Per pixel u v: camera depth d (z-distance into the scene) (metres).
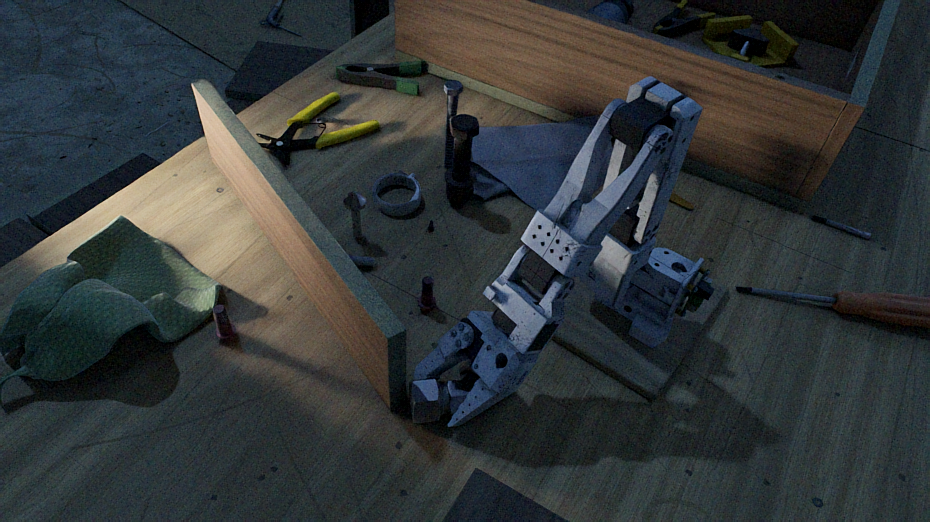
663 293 0.643
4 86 2.140
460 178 0.780
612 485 0.579
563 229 0.528
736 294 0.736
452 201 0.801
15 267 0.708
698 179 0.867
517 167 0.847
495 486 0.497
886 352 0.693
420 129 0.908
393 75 0.989
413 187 0.817
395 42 1.000
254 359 0.646
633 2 1.152
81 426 0.591
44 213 1.240
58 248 0.729
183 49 2.344
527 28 0.871
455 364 0.615
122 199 0.786
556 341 0.677
